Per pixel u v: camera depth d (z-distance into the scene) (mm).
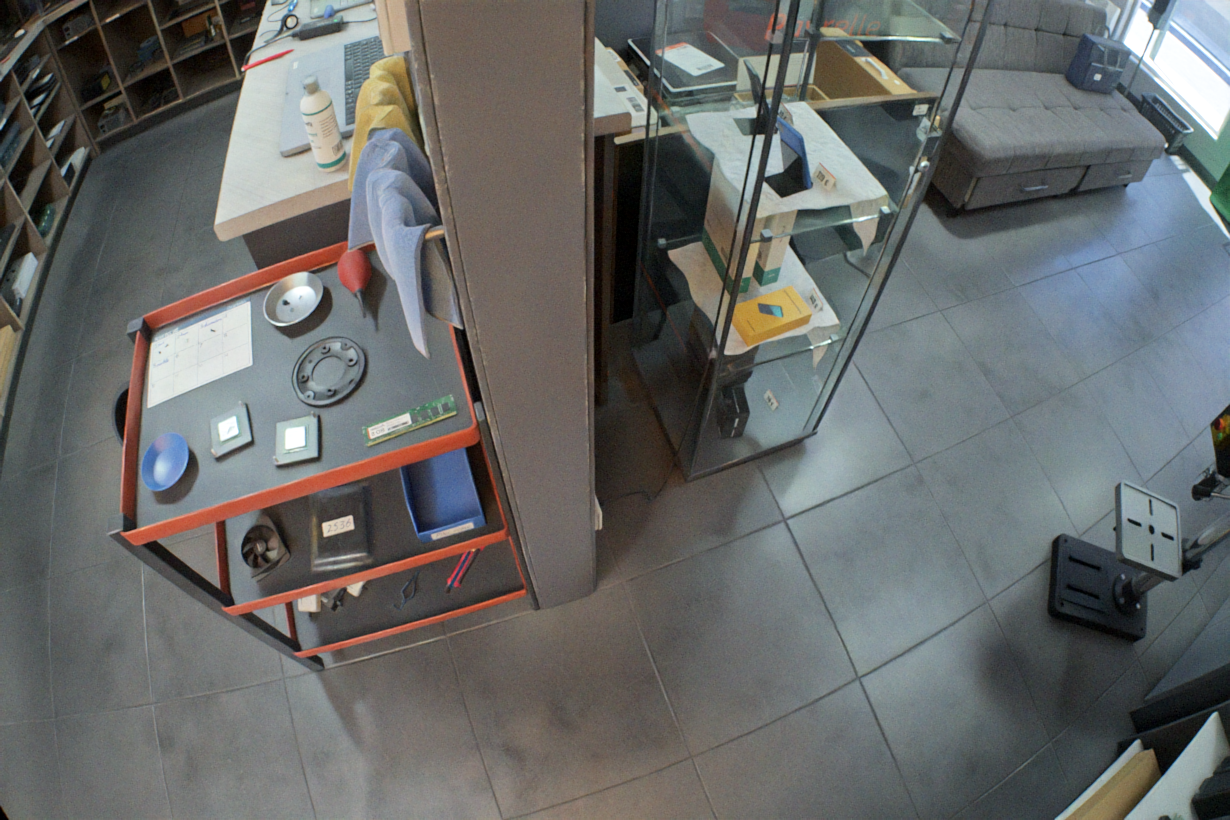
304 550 1060
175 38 2533
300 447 804
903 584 1554
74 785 1061
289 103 1086
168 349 895
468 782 1265
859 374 1915
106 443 1663
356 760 1265
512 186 545
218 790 1164
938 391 1894
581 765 1304
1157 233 2535
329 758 1259
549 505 1059
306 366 885
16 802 962
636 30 2159
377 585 1353
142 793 1109
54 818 982
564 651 1451
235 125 1082
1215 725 888
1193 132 2992
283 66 1213
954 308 2093
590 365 803
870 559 1593
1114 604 1452
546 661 1435
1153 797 829
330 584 1008
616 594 1533
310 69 1162
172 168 2465
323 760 1254
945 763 1289
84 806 1036
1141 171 2523
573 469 990
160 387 854
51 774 1055
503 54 440
